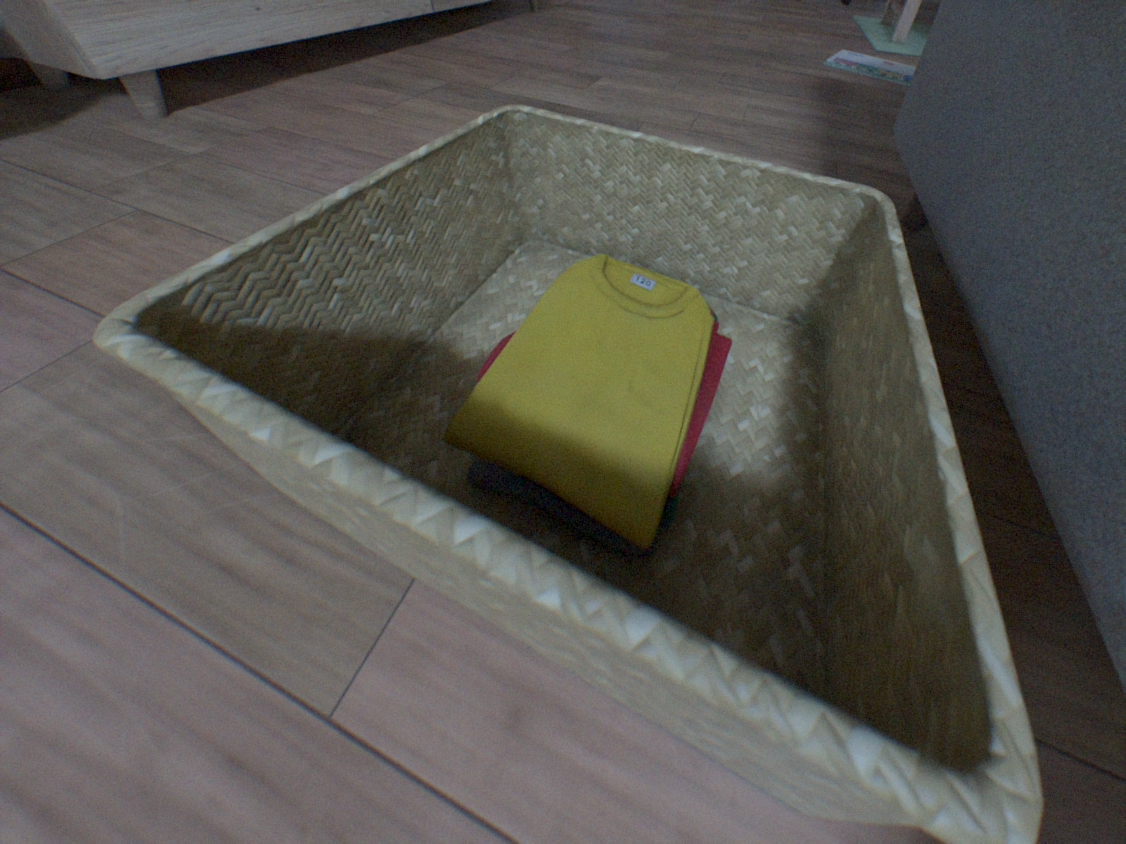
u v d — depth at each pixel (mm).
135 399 329
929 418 182
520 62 1126
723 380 379
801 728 107
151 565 251
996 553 290
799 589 262
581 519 271
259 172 600
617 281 366
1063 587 278
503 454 244
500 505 286
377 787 195
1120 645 162
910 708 152
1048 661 248
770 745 127
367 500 141
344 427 319
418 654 230
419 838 185
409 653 230
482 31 1367
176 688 214
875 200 338
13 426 306
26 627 227
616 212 452
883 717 167
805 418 355
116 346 178
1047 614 265
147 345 179
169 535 263
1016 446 355
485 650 233
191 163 605
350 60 1029
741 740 138
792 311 433
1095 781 213
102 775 192
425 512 138
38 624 228
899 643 168
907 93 560
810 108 1009
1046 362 226
